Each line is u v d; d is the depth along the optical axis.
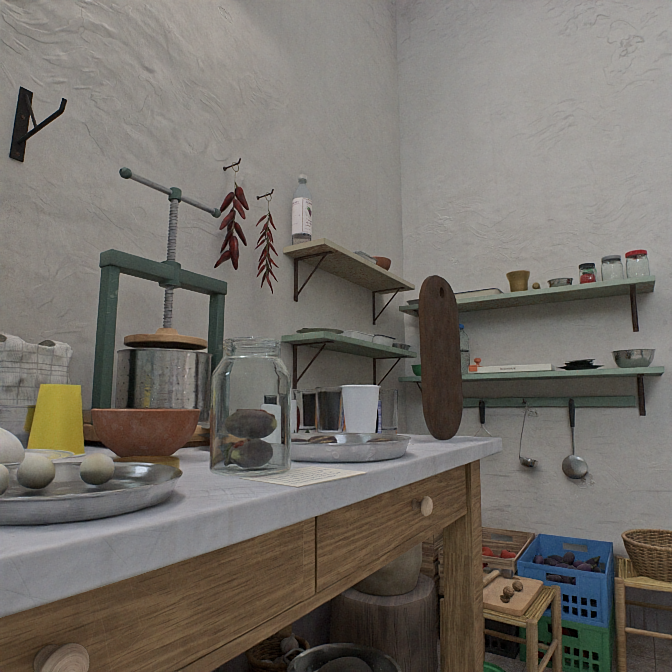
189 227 1.348
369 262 1.870
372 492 0.590
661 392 1.874
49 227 1.009
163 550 0.330
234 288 1.486
